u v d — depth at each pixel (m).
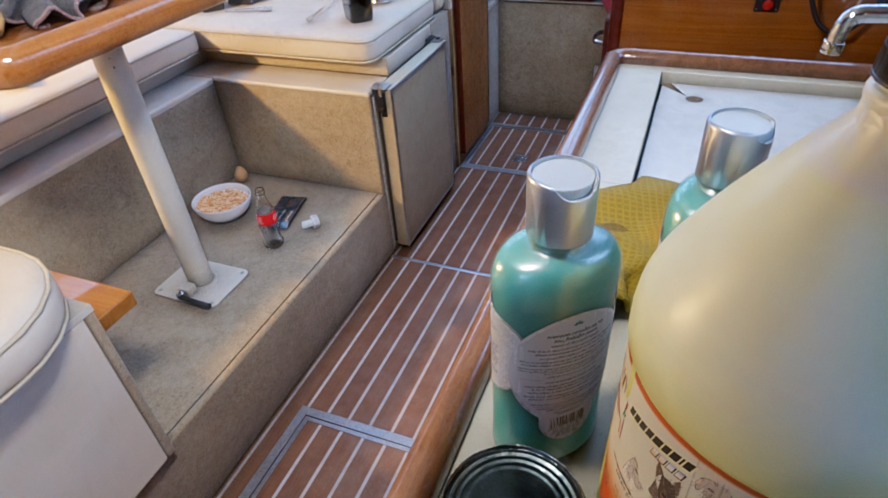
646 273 0.255
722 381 0.201
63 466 0.870
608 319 0.331
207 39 1.720
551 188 0.274
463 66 2.125
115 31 0.834
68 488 0.886
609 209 0.609
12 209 1.265
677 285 0.225
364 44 1.556
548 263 0.298
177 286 1.466
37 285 0.790
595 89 0.832
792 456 0.190
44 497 0.850
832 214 0.183
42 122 1.336
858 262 0.177
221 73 1.754
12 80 0.728
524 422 0.366
